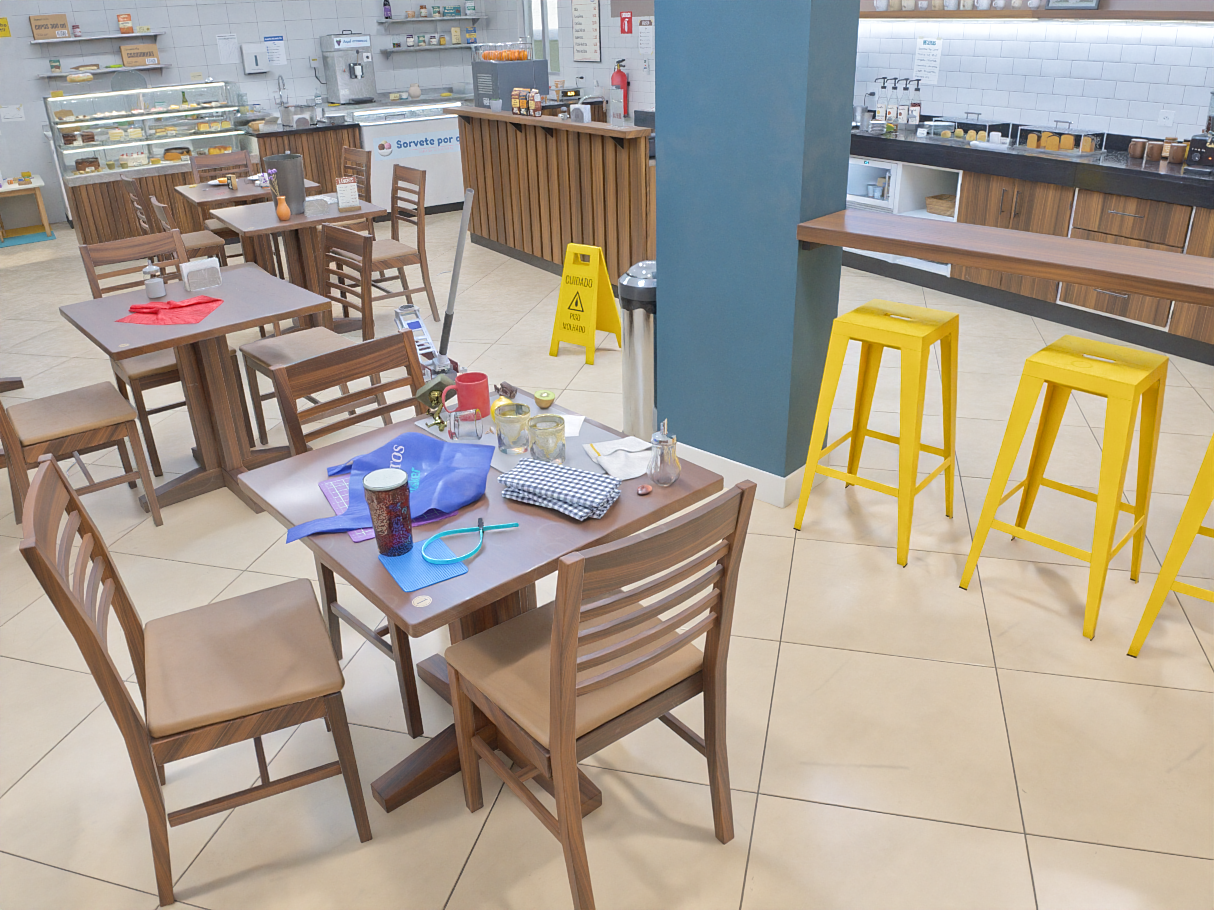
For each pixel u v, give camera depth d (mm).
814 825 2051
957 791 2122
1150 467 2646
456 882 1944
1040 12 5180
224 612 2076
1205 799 2056
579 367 4785
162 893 1875
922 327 2812
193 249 5731
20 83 8652
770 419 3286
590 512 1822
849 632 2690
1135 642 2515
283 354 3708
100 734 2376
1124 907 1814
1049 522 3218
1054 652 2568
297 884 1942
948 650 2597
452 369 4640
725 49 2893
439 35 10643
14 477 3366
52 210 9201
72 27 8726
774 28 2753
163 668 1896
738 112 2942
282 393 2268
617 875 1947
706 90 2994
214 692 1823
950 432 3082
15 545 3286
